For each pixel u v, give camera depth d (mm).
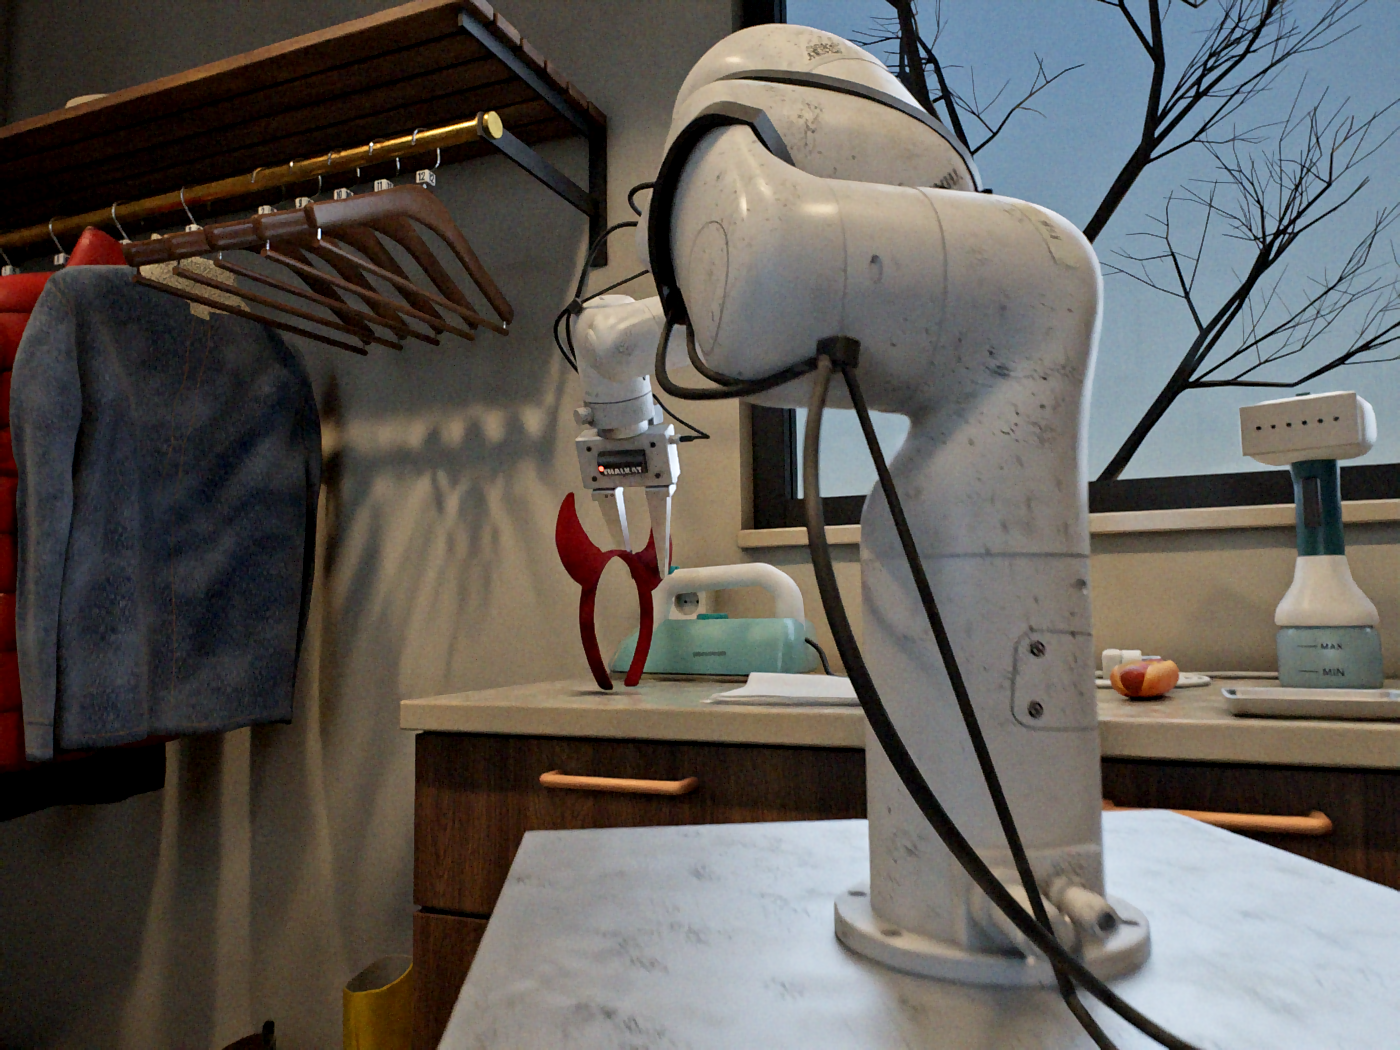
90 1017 1863
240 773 1769
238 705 1506
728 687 1121
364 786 1662
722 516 1453
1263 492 1236
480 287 1444
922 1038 313
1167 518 1207
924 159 473
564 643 1538
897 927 391
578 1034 320
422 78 1423
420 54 1362
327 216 1139
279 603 1564
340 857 1669
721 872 516
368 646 1683
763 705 901
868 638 419
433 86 1445
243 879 1747
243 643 1524
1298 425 991
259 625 1546
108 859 1878
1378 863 700
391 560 1679
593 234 1571
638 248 863
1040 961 354
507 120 1547
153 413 1430
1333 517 1013
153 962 1813
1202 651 1199
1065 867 369
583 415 1070
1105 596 1245
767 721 858
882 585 408
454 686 1609
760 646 1200
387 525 1688
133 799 1866
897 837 394
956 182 480
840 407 421
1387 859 698
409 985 1495
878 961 379
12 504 1326
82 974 1880
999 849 372
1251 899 455
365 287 1506
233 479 1540
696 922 433
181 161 1670
